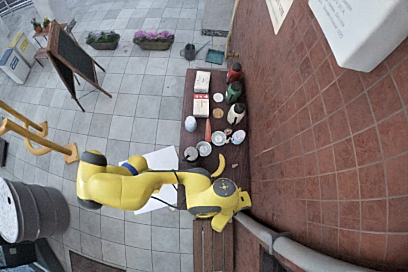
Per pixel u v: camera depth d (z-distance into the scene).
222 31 2.591
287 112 0.661
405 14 0.143
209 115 1.211
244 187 1.011
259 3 1.058
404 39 0.188
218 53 2.516
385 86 0.240
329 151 0.395
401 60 0.200
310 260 0.263
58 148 1.287
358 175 0.280
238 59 1.677
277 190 0.659
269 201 0.717
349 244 0.230
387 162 0.213
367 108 0.286
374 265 0.136
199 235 1.116
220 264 1.000
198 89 1.246
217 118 1.209
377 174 0.230
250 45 1.262
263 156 0.871
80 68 1.446
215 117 1.206
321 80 0.459
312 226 0.384
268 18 0.899
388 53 0.222
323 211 0.360
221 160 1.046
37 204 0.788
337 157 0.361
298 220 0.462
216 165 1.058
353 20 0.224
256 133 1.019
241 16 1.619
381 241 0.156
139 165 0.740
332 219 0.317
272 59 0.841
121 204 0.381
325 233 0.322
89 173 0.422
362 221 0.226
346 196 0.298
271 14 0.851
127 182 0.423
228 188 0.490
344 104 0.360
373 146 0.257
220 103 1.265
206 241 1.097
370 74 0.280
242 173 1.053
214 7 2.206
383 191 0.203
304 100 0.546
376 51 0.223
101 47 2.226
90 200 0.385
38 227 0.653
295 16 0.606
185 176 0.562
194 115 1.162
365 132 0.285
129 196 0.396
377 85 0.261
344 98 0.361
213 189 0.487
